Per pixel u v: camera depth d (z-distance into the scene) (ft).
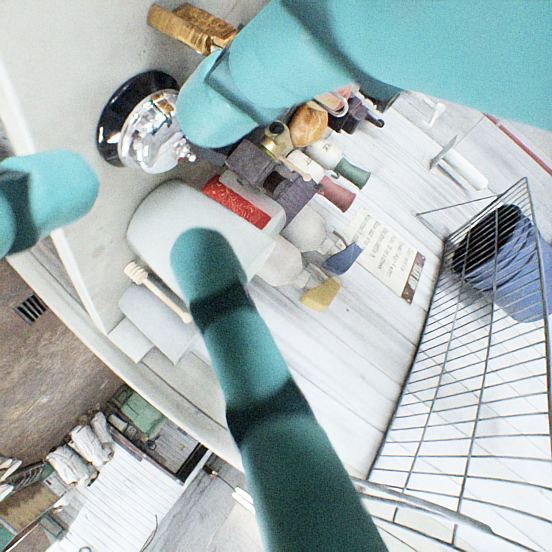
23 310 5.467
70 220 0.237
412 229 3.067
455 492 1.806
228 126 0.227
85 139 0.597
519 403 2.448
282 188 0.991
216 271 0.288
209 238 0.304
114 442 16.873
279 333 1.984
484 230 2.776
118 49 0.499
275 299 2.100
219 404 1.621
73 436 13.155
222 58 0.170
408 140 4.171
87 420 13.387
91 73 0.489
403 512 1.611
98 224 0.864
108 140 0.628
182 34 0.487
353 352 2.106
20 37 0.357
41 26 0.368
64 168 0.215
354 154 3.375
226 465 13.859
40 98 0.437
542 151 3.747
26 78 0.397
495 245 2.166
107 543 14.043
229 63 0.167
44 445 10.832
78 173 0.227
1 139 1.917
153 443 18.501
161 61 0.618
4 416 6.467
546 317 1.293
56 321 6.249
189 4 0.538
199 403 1.587
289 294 2.155
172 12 0.522
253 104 0.195
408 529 1.143
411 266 2.756
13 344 5.167
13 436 7.643
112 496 15.264
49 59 0.406
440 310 2.633
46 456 12.115
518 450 2.174
